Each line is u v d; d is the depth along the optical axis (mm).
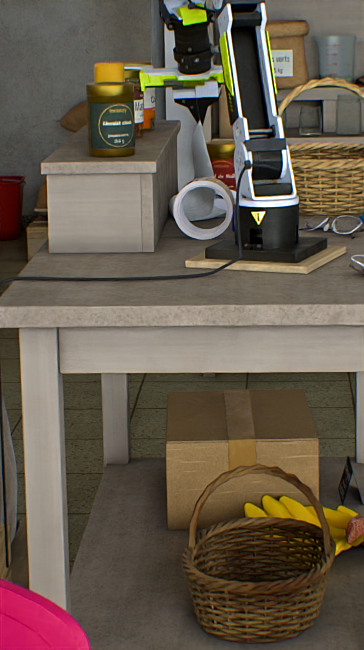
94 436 4337
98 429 4402
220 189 2646
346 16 4981
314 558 2581
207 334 2205
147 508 2995
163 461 3277
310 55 5010
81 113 7102
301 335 2198
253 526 2628
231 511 2869
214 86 2797
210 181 2648
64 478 2273
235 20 2469
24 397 2222
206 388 4806
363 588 2593
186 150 5116
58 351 2220
